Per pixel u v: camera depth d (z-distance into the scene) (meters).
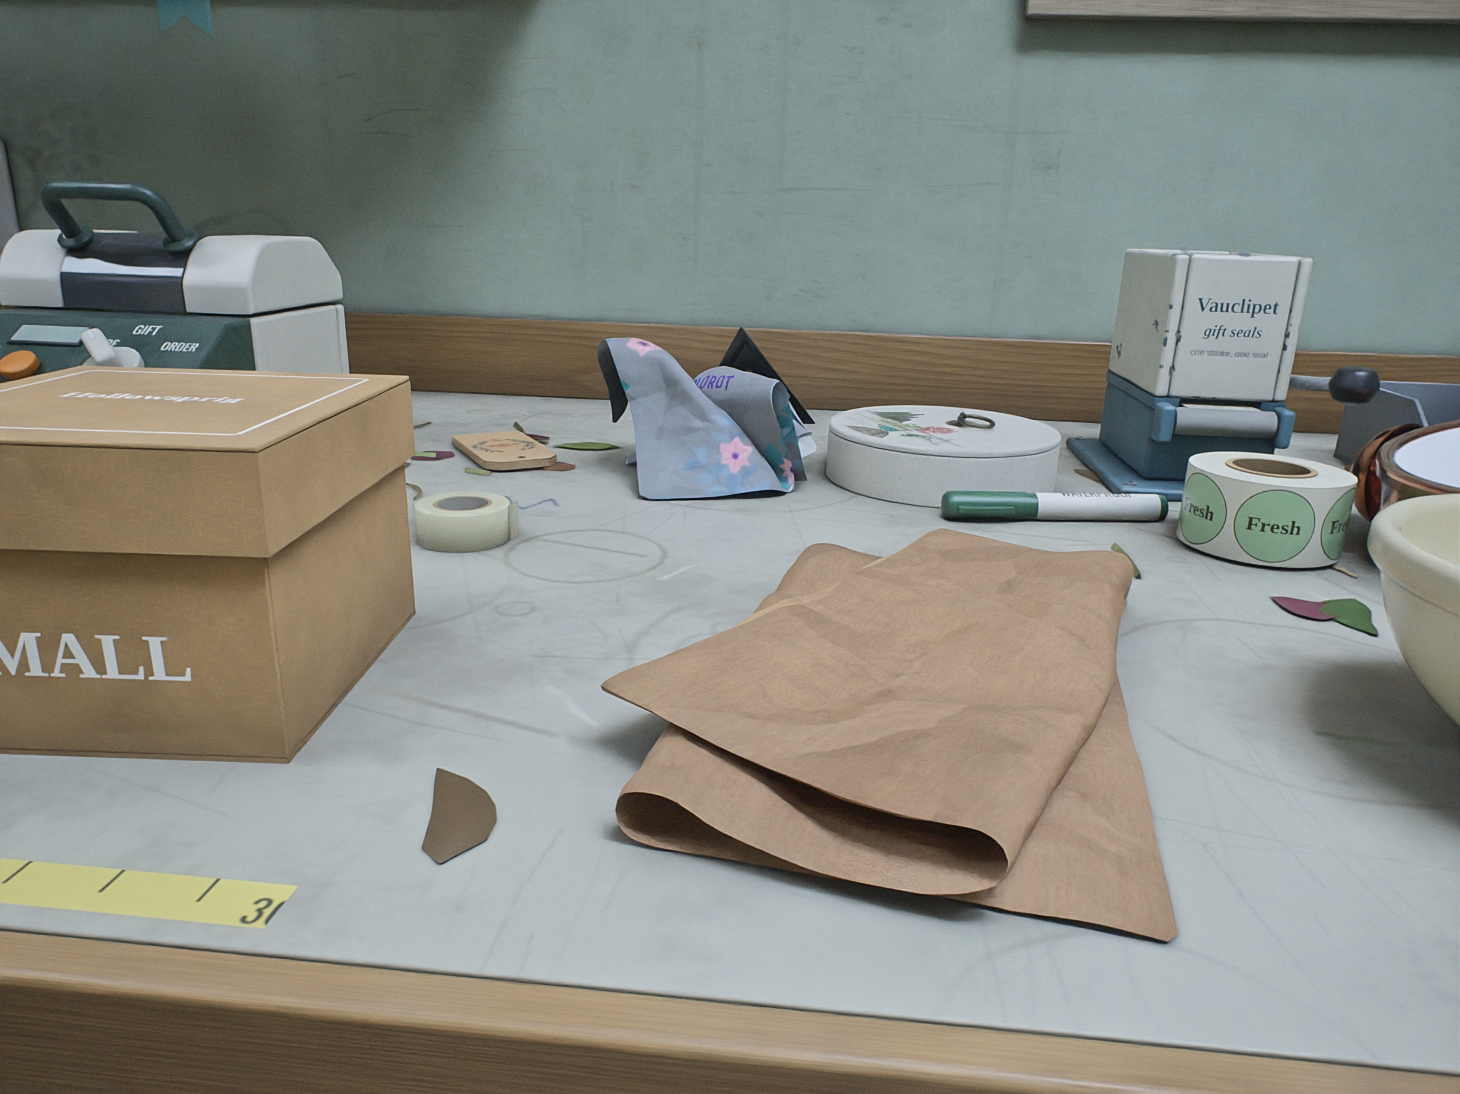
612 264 0.898
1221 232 0.839
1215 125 0.816
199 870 0.258
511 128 0.872
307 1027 0.217
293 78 0.878
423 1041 0.214
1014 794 0.258
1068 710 0.313
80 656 0.298
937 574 0.437
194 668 0.299
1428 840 0.287
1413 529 0.353
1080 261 0.857
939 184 0.850
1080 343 0.869
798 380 0.903
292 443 0.297
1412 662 0.319
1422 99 0.795
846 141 0.848
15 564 0.290
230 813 0.283
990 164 0.842
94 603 0.293
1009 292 0.871
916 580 0.430
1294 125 0.810
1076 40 0.807
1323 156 0.814
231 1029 0.219
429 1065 0.216
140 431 0.287
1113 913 0.246
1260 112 0.809
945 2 0.809
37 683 0.301
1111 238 0.849
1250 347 0.625
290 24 0.865
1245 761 0.327
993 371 0.883
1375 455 0.563
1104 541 0.553
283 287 0.660
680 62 0.842
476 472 0.653
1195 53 0.801
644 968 0.229
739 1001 0.221
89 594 0.292
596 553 0.508
